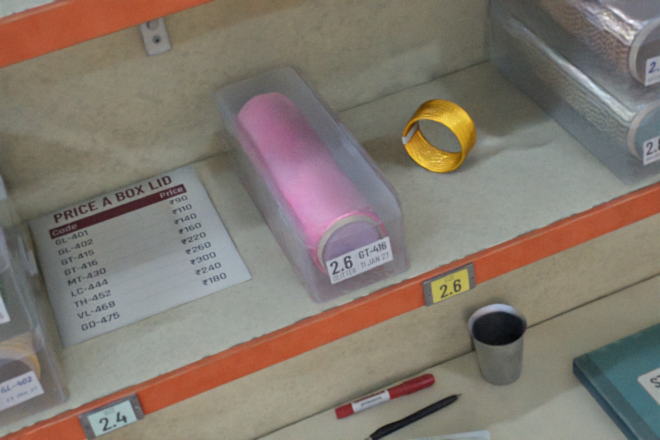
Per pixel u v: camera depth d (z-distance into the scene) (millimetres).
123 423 890
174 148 1110
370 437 1336
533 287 1419
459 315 1396
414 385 1382
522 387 1372
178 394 900
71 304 974
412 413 1366
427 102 1036
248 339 908
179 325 934
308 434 1364
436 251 959
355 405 1372
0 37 685
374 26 1121
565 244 976
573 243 979
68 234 1056
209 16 1047
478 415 1348
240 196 1065
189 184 1091
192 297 957
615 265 1456
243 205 1053
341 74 1137
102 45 1022
